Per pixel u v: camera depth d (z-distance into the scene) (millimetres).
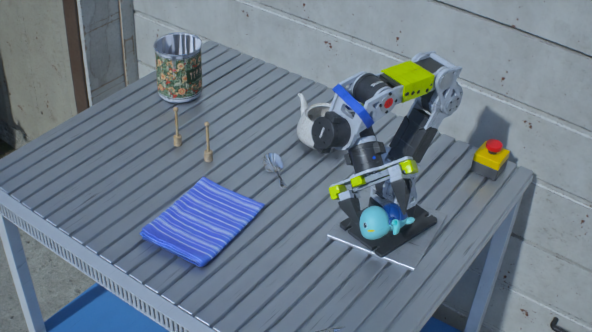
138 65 2658
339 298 1432
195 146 1809
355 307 1415
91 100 2557
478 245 1573
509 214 1843
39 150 1767
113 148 1787
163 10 2428
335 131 1282
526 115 1784
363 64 2026
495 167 1732
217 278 1459
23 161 1729
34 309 1983
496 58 1761
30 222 1563
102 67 2533
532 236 1946
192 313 1383
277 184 1706
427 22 1833
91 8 2376
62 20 2451
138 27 2553
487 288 2008
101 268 1466
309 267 1497
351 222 1586
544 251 1944
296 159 1787
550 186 1841
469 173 1793
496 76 1785
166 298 1410
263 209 1649
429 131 1448
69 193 1643
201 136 1844
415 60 1402
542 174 1835
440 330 2150
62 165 1724
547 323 2054
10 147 3151
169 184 1698
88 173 1712
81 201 1624
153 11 2462
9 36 2734
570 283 1938
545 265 1963
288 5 2087
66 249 1506
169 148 1798
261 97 2001
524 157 1845
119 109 1926
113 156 1765
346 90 1332
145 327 2108
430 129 1446
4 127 3115
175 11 2394
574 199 1813
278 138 1856
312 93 2030
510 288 2086
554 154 1785
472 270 2143
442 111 1439
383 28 1926
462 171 1778
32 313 1981
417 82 1337
